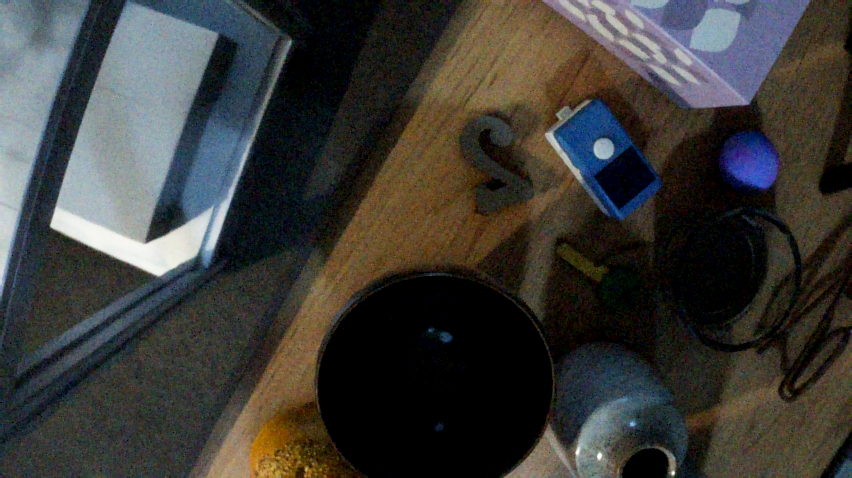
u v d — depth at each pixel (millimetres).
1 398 424
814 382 367
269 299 1153
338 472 374
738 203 391
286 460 372
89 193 875
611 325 400
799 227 394
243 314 1156
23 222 380
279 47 964
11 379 433
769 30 295
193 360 1166
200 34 850
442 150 385
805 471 417
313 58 1103
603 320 399
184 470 402
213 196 979
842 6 375
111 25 402
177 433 1184
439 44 377
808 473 417
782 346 404
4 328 401
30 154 368
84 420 1180
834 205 392
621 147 354
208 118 962
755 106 384
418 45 1103
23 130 366
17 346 429
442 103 382
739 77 298
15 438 462
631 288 392
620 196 357
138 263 1001
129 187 875
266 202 1132
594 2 320
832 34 378
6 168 368
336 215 389
